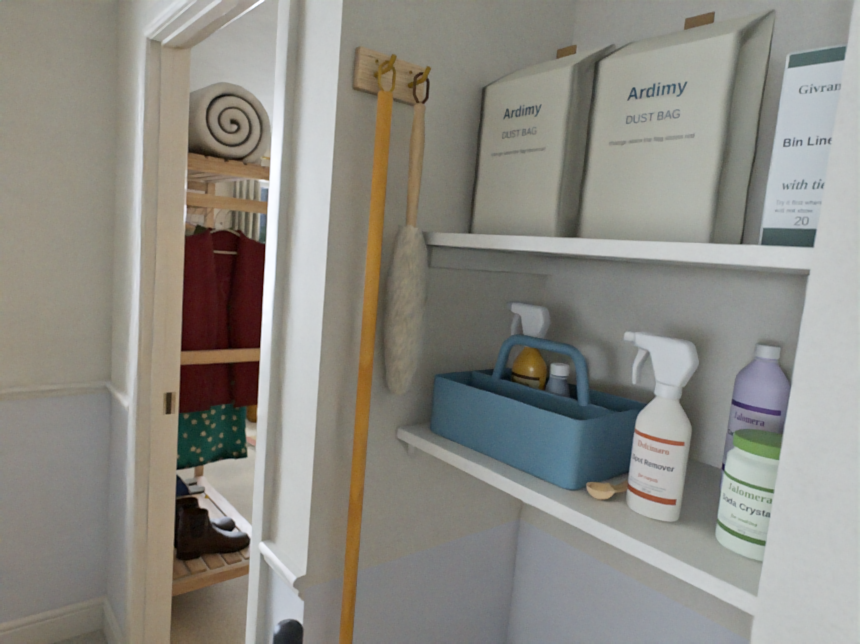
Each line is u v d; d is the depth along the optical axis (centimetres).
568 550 119.5
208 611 231.6
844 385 38.3
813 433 39.7
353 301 94.3
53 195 189.0
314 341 93.2
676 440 71.6
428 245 100.8
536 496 78.9
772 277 89.6
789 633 41.0
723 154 70.0
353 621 96.6
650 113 76.6
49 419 197.5
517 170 93.4
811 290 39.7
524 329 103.7
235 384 232.7
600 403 98.7
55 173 188.5
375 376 99.2
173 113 170.6
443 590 117.4
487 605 126.8
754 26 73.4
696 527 72.4
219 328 228.1
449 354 109.1
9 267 184.6
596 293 113.8
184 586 221.8
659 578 104.3
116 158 197.8
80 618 211.4
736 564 63.9
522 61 109.8
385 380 100.6
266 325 102.8
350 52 87.6
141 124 167.4
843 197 38.2
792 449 40.7
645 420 73.9
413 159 91.0
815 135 58.8
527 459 85.6
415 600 112.9
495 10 103.9
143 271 172.3
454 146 102.6
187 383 219.1
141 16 171.2
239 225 509.5
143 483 180.6
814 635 39.8
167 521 187.0
